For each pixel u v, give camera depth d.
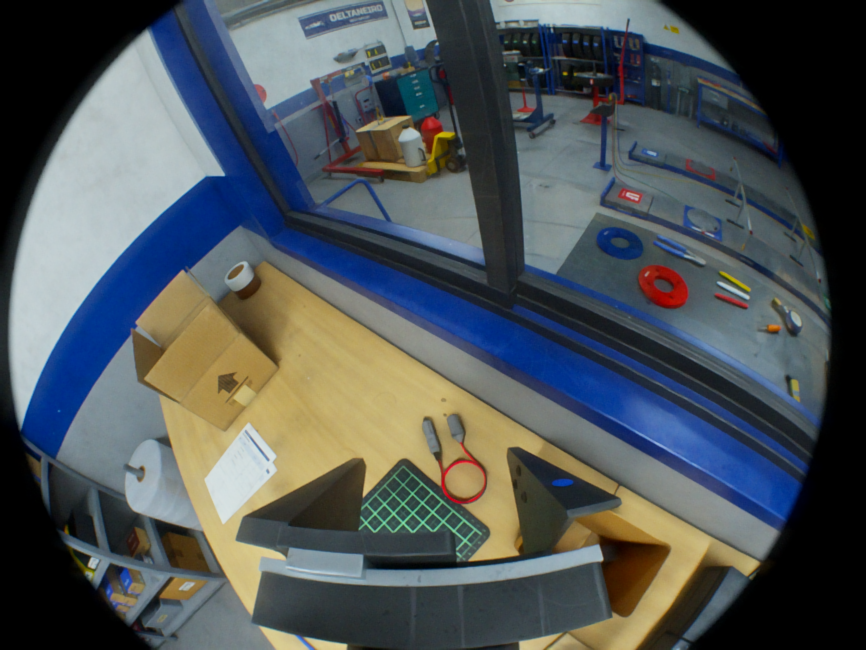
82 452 0.751
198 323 0.560
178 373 0.557
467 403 0.600
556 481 0.102
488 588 0.062
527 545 0.120
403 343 0.683
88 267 0.645
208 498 0.600
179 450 0.712
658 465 0.310
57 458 0.626
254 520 0.083
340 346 0.778
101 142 0.497
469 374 0.545
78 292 0.638
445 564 0.075
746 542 0.227
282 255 0.888
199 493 0.613
